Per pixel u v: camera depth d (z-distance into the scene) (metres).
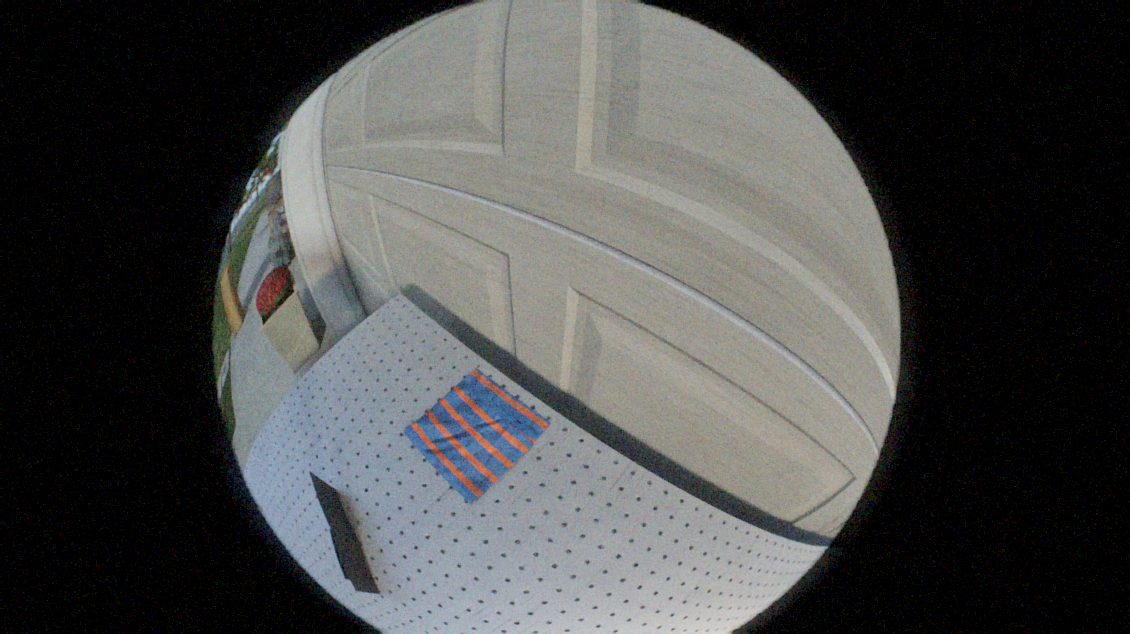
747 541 0.264
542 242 0.342
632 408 0.415
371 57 0.243
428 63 0.239
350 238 0.956
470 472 0.343
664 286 0.273
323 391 0.398
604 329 0.366
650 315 0.304
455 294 0.565
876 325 0.116
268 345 1.412
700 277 0.242
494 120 0.274
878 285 0.098
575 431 0.391
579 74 0.180
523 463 0.360
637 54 0.137
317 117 0.540
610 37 0.135
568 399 0.525
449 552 0.272
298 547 0.170
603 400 0.449
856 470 0.155
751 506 0.354
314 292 1.125
